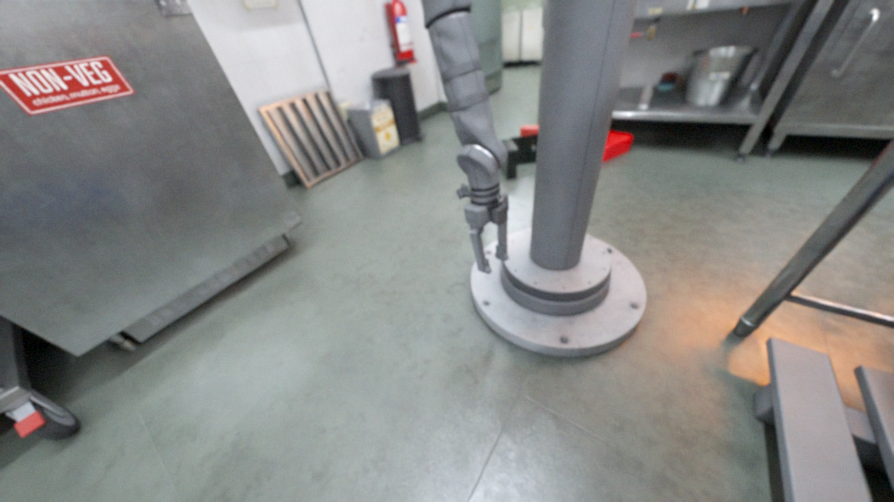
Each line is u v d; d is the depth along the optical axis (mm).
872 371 568
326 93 1934
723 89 1439
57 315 758
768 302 668
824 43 1138
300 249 1341
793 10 1413
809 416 526
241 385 835
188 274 966
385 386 777
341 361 854
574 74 524
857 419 533
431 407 720
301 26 1718
